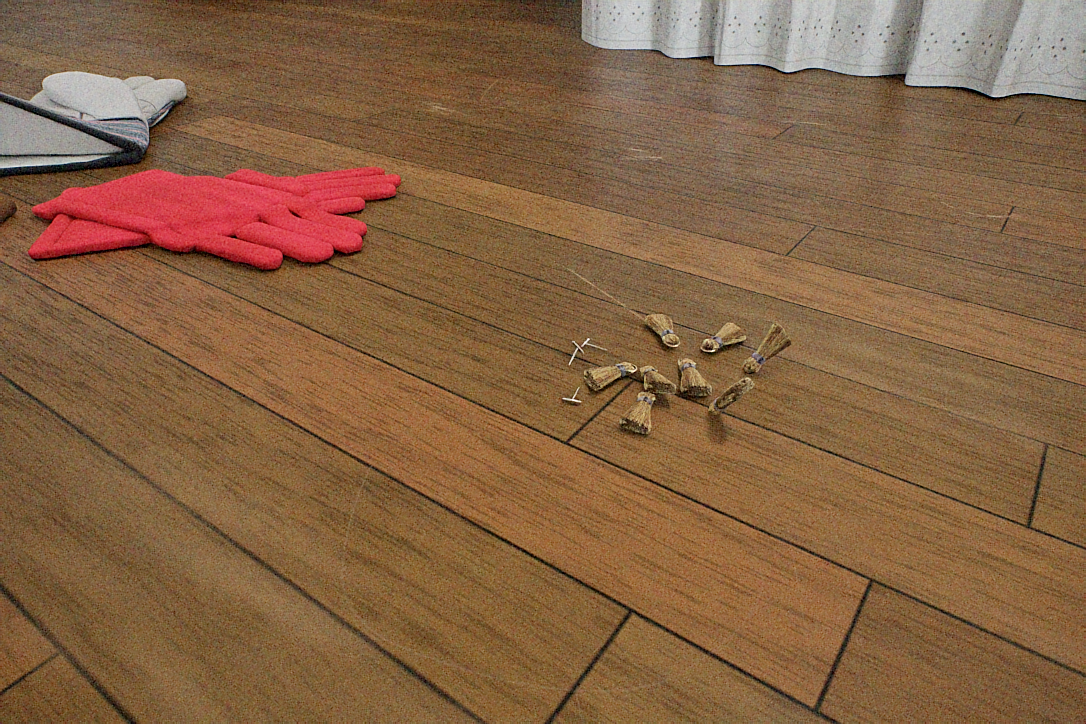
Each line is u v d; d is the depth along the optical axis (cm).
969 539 26.4
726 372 35.3
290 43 108.5
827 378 34.8
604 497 28.3
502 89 83.1
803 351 36.8
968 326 38.8
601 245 47.6
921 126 69.7
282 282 43.6
